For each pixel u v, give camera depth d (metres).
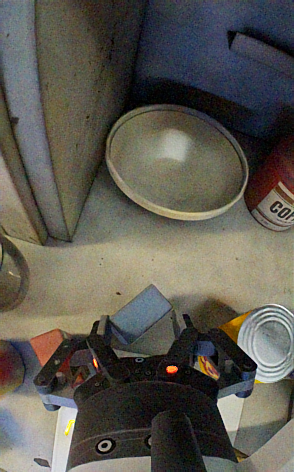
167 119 0.377
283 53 0.241
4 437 0.200
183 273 0.333
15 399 0.229
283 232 0.388
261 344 0.205
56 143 0.180
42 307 0.284
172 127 0.385
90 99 0.224
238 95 0.393
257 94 0.380
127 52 0.294
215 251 0.353
